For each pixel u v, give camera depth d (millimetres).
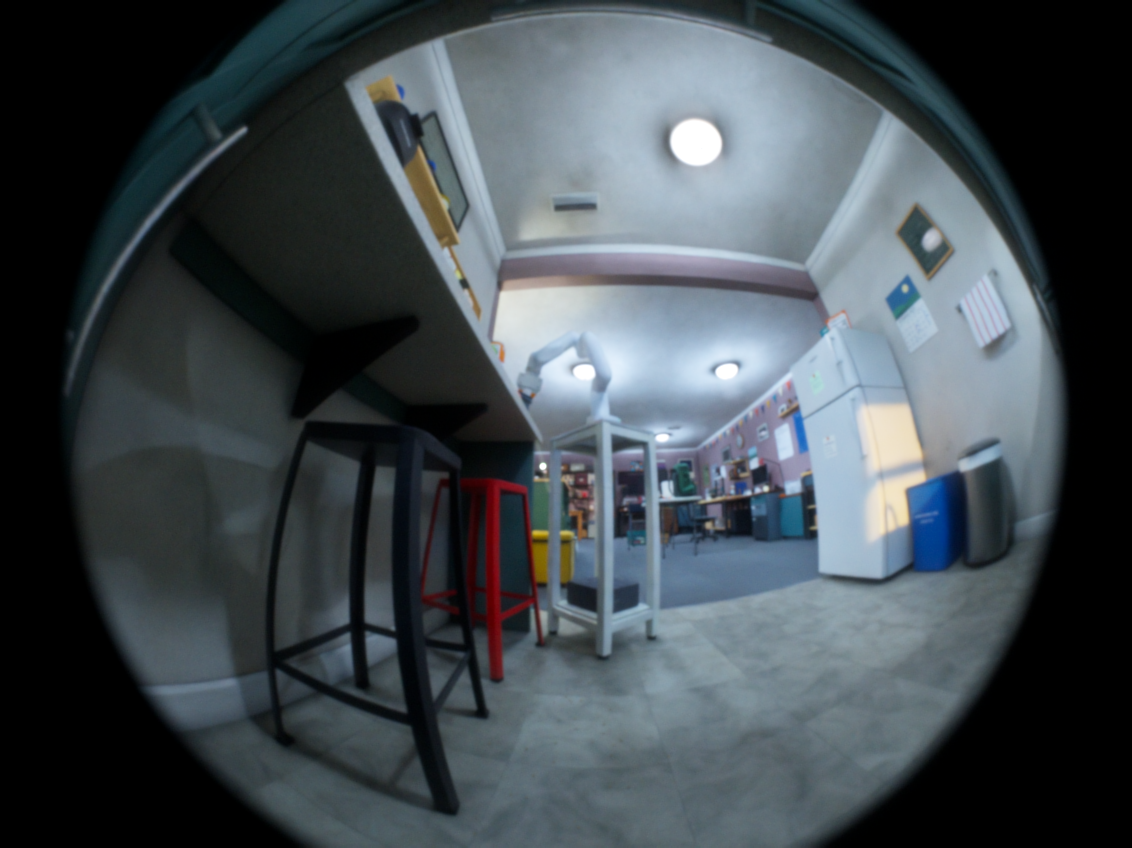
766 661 568
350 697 220
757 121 915
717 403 4967
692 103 933
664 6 55
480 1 71
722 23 56
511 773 262
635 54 710
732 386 4289
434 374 744
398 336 507
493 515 860
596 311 2818
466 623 529
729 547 3468
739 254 1943
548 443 7654
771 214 1526
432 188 768
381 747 247
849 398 1077
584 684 634
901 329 1003
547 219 1830
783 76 564
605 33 608
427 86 707
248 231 236
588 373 3815
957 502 500
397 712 225
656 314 2813
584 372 3804
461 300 502
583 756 321
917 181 458
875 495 886
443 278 429
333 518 591
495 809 162
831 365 1253
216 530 257
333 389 492
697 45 578
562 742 370
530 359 1356
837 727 171
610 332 3144
